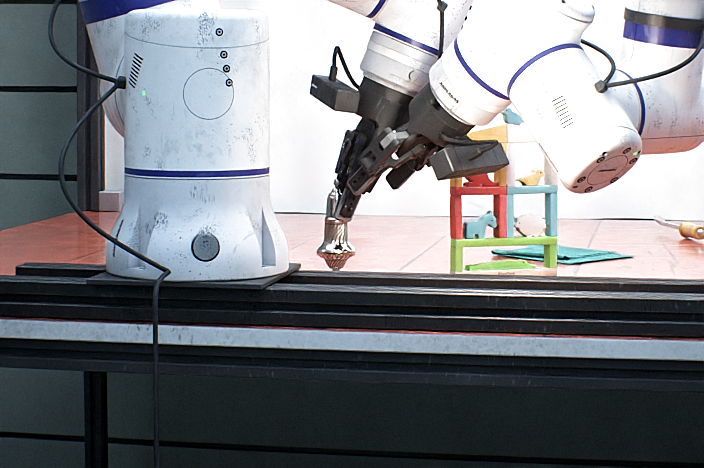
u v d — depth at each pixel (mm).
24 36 3398
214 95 1851
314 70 3166
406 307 1825
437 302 1812
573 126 1905
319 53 3163
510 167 2247
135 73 1873
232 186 1865
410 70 2125
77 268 2002
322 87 2158
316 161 3170
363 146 2162
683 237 2765
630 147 1909
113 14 2010
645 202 3087
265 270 1874
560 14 1946
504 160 2105
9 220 3422
